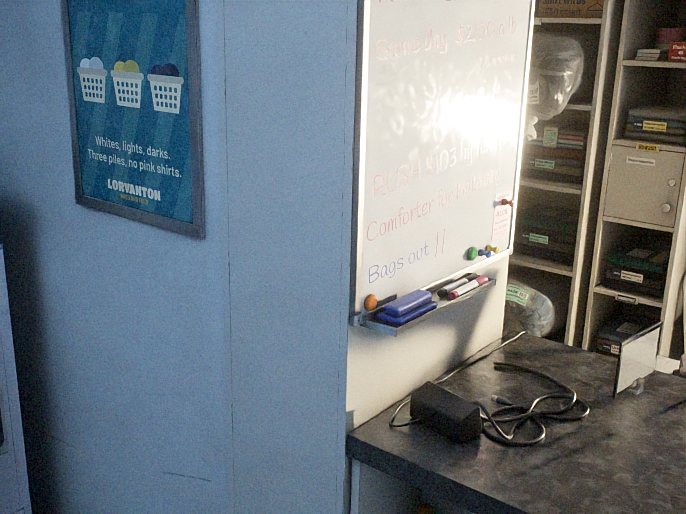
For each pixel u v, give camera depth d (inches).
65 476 86.37
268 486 62.31
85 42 66.23
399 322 52.98
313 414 57.17
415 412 57.15
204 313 64.53
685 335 124.49
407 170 54.29
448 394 56.25
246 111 54.77
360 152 49.33
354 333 53.80
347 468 56.61
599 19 115.55
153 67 61.33
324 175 51.49
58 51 69.60
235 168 56.74
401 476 52.86
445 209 59.57
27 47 72.60
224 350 63.92
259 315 58.56
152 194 64.94
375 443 54.18
